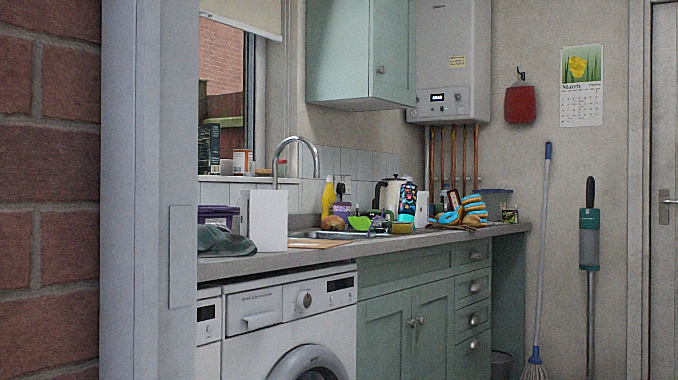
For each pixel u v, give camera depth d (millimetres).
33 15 575
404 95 2875
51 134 590
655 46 3218
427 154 3759
